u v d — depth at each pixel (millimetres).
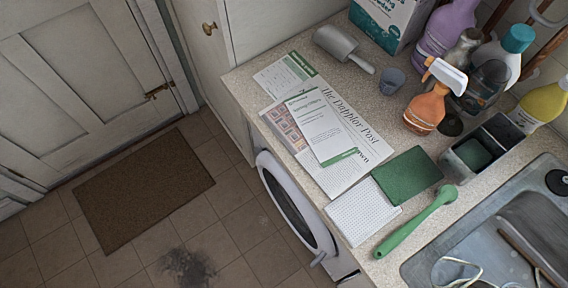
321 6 1010
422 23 951
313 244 1319
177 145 1896
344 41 1013
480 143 864
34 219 1741
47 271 1640
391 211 820
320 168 865
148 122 1847
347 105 936
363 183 847
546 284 917
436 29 850
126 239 1693
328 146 885
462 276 926
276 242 1690
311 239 1347
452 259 936
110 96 1570
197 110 1986
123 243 1686
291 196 1108
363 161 871
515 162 875
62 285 1615
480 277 925
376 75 984
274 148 894
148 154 1875
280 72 989
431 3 887
